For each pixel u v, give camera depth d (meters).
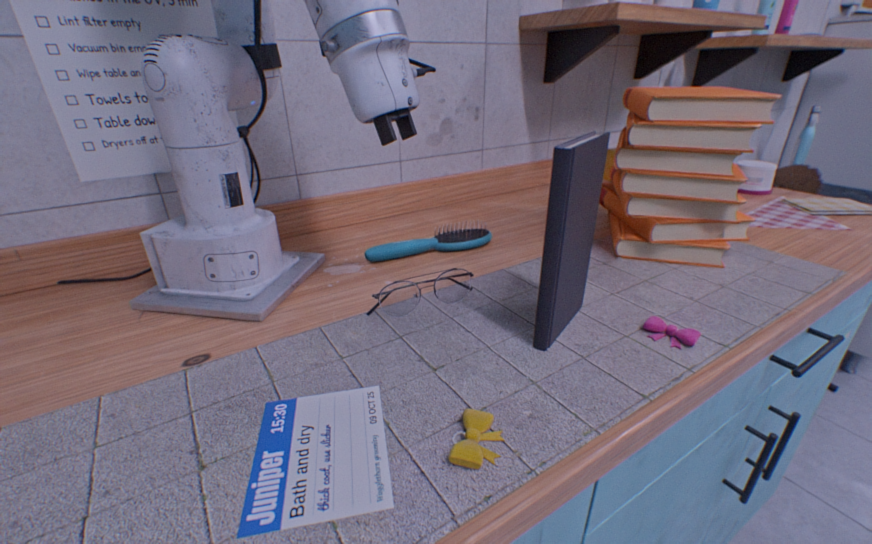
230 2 0.508
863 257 0.628
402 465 0.310
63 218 0.574
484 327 0.472
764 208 0.840
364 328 0.473
